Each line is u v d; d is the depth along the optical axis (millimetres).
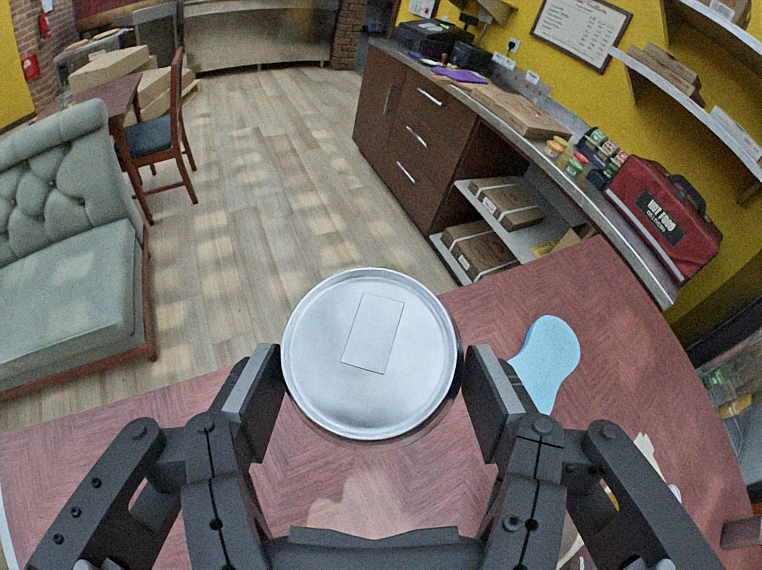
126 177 1682
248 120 2319
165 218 1552
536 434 64
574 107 1211
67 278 776
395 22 2091
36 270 756
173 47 2592
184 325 1240
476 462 334
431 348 95
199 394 312
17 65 1330
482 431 87
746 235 656
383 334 96
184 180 1488
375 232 1803
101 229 939
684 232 646
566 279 558
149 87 1691
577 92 1160
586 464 59
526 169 1588
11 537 107
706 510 300
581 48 1015
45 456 197
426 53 1451
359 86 3180
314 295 102
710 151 705
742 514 282
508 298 494
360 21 2950
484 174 1464
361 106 1915
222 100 2504
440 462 328
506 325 461
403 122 1572
